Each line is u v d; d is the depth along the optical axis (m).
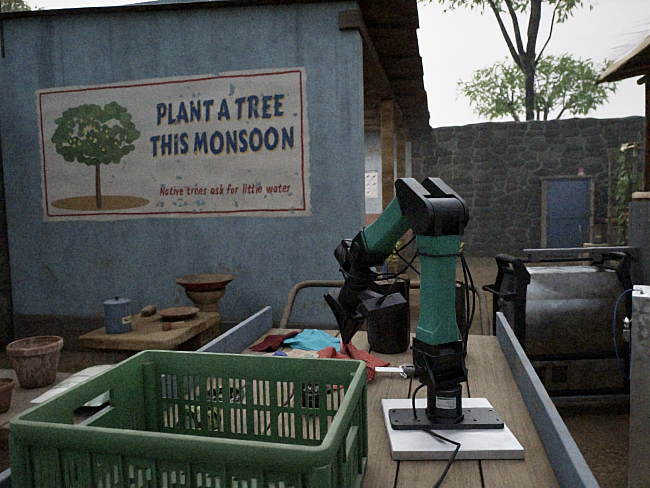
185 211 3.793
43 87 3.991
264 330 1.616
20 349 1.899
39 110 4.015
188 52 3.689
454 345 0.908
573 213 9.019
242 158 3.657
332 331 1.630
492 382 1.145
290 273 3.644
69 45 3.908
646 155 4.774
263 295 3.705
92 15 3.843
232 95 3.637
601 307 2.588
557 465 0.739
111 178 3.915
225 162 3.689
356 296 1.154
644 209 2.654
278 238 3.644
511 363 1.207
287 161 3.582
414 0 3.367
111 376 0.780
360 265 1.111
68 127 3.966
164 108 3.766
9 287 4.207
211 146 3.705
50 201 4.058
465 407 0.969
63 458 0.589
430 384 0.878
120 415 0.801
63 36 3.914
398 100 6.849
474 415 0.910
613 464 2.196
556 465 0.745
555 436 0.751
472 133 9.768
